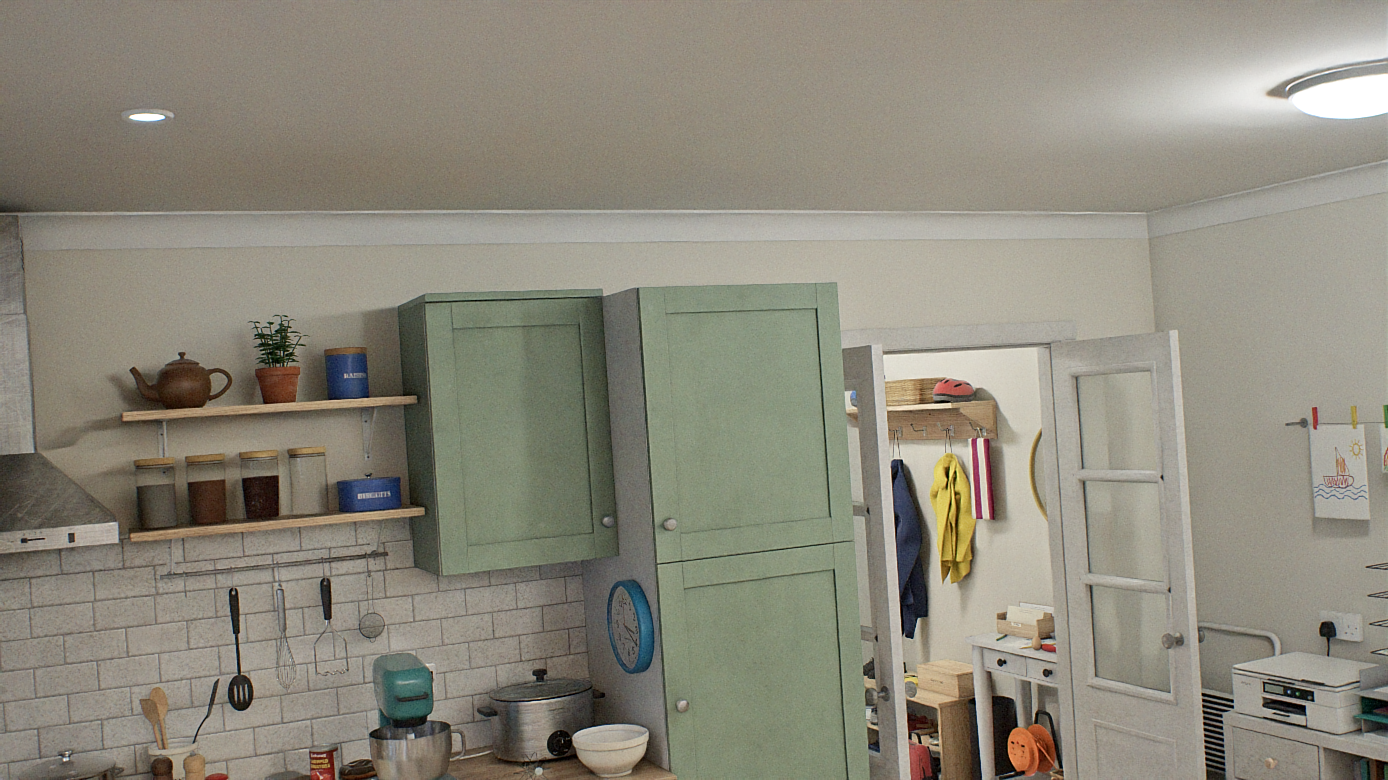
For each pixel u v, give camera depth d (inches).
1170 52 96.85
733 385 140.19
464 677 149.66
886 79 100.05
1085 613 182.31
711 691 137.80
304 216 142.29
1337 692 151.19
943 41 90.08
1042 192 164.55
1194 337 187.80
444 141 111.53
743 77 96.60
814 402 144.20
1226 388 182.97
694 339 138.50
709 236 164.36
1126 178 157.25
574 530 143.01
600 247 158.72
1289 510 174.22
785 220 168.05
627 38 84.40
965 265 180.84
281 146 108.80
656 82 96.37
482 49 84.58
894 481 253.08
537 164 124.64
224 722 138.76
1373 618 163.16
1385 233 158.68
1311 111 111.27
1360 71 104.60
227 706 138.89
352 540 145.05
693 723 136.82
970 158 136.90
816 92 102.87
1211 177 160.59
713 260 164.92
